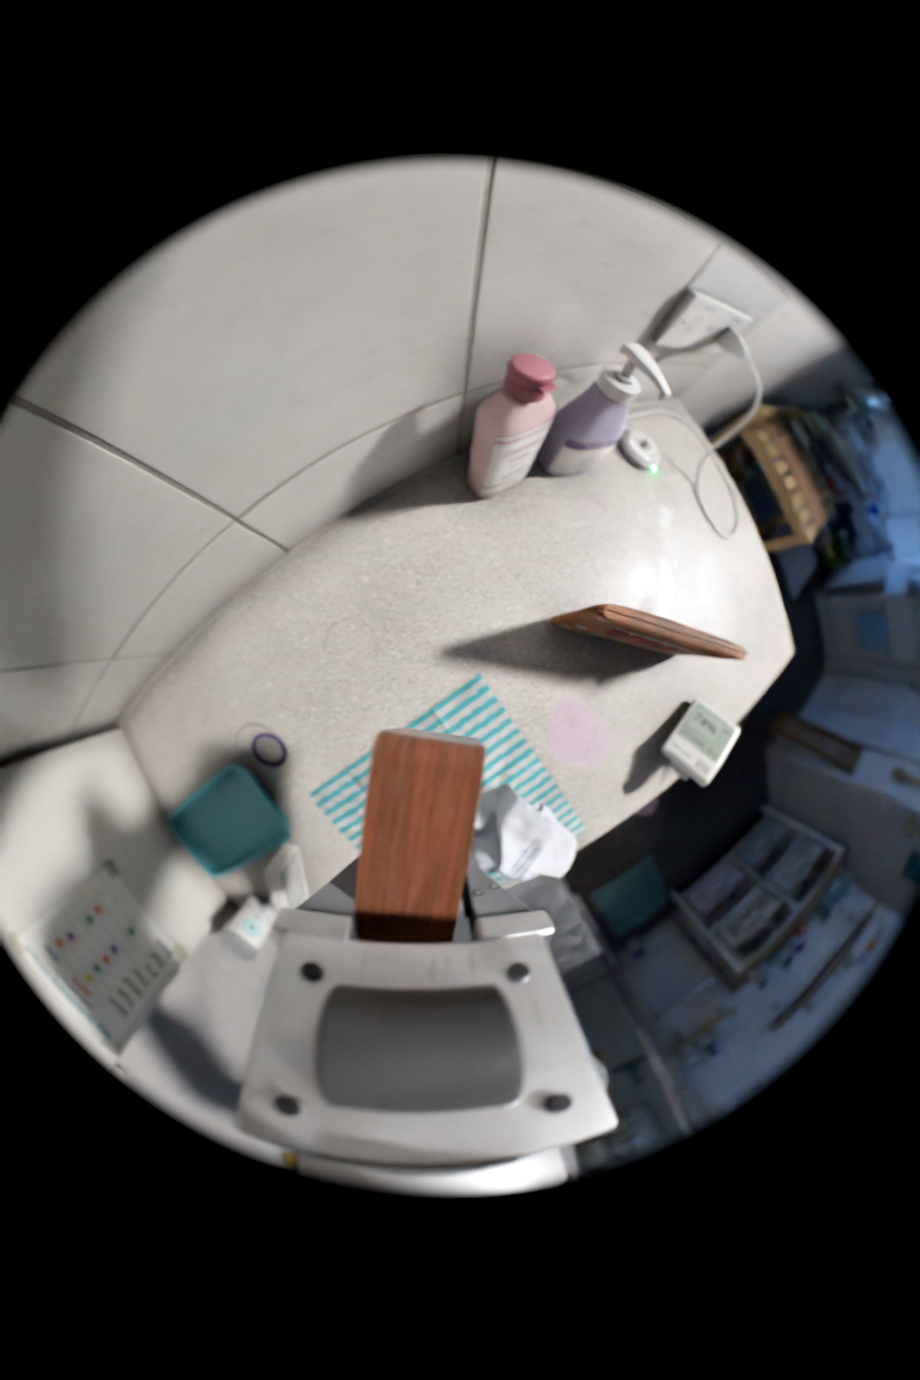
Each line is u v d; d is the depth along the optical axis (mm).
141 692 288
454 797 97
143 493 98
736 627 303
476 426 185
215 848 311
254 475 155
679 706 310
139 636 205
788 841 999
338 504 254
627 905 1296
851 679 908
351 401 142
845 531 805
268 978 523
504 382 142
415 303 81
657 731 312
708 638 199
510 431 170
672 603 298
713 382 222
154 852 256
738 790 1260
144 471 87
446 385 163
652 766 316
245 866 318
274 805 293
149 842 257
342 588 289
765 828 1128
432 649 297
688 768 263
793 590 1129
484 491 264
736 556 293
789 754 1052
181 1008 227
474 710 303
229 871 295
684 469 281
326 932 74
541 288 80
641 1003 876
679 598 298
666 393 115
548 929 80
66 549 73
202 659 291
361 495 261
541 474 282
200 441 100
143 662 245
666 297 69
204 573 212
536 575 292
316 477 199
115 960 93
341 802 309
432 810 97
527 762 309
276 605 289
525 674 301
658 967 1052
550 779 312
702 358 153
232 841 310
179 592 206
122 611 160
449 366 143
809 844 756
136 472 83
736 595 299
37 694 107
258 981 487
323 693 299
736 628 303
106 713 248
